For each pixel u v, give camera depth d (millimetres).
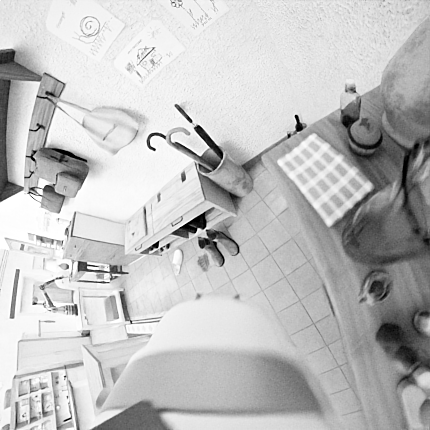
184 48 520
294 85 770
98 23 298
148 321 1671
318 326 759
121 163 1010
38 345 1705
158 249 1773
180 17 387
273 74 724
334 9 173
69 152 754
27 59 263
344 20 179
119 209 1438
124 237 1591
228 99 835
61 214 1190
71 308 1444
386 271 148
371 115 201
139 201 1431
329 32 249
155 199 1349
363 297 158
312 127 279
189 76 662
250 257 1202
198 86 725
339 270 195
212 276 1348
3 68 202
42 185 842
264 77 738
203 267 1428
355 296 167
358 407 362
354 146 200
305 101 800
